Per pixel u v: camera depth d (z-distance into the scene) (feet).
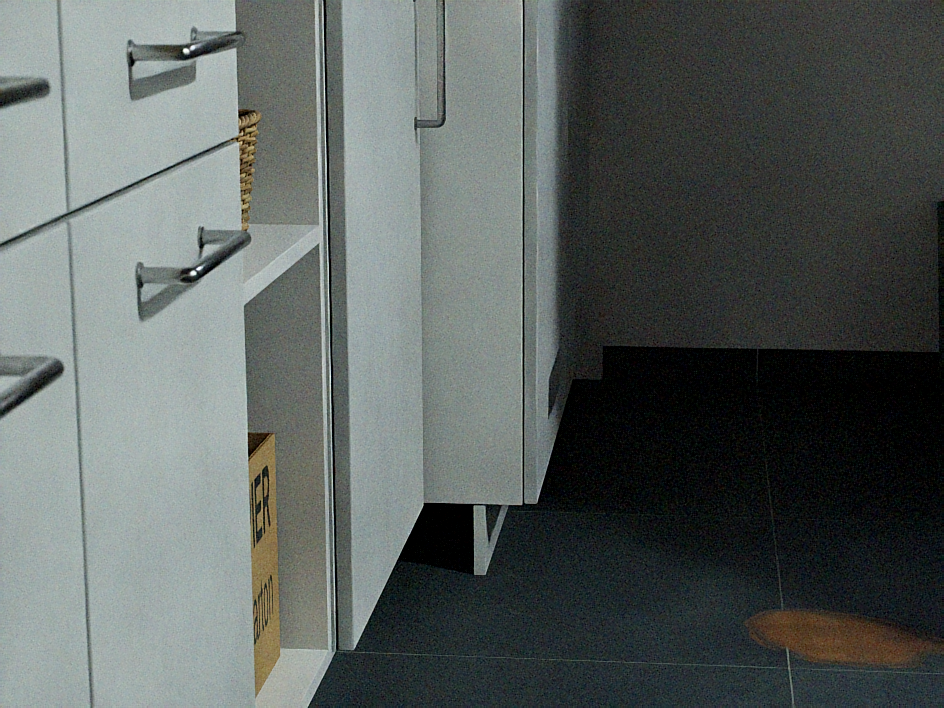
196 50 4.133
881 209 12.194
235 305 5.084
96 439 3.923
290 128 6.486
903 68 12.004
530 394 8.645
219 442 4.941
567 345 10.601
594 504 9.903
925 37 11.951
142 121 4.204
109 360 4.000
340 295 6.725
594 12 12.147
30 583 3.548
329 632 6.860
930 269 12.236
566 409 11.847
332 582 6.936
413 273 8.262
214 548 4.910
